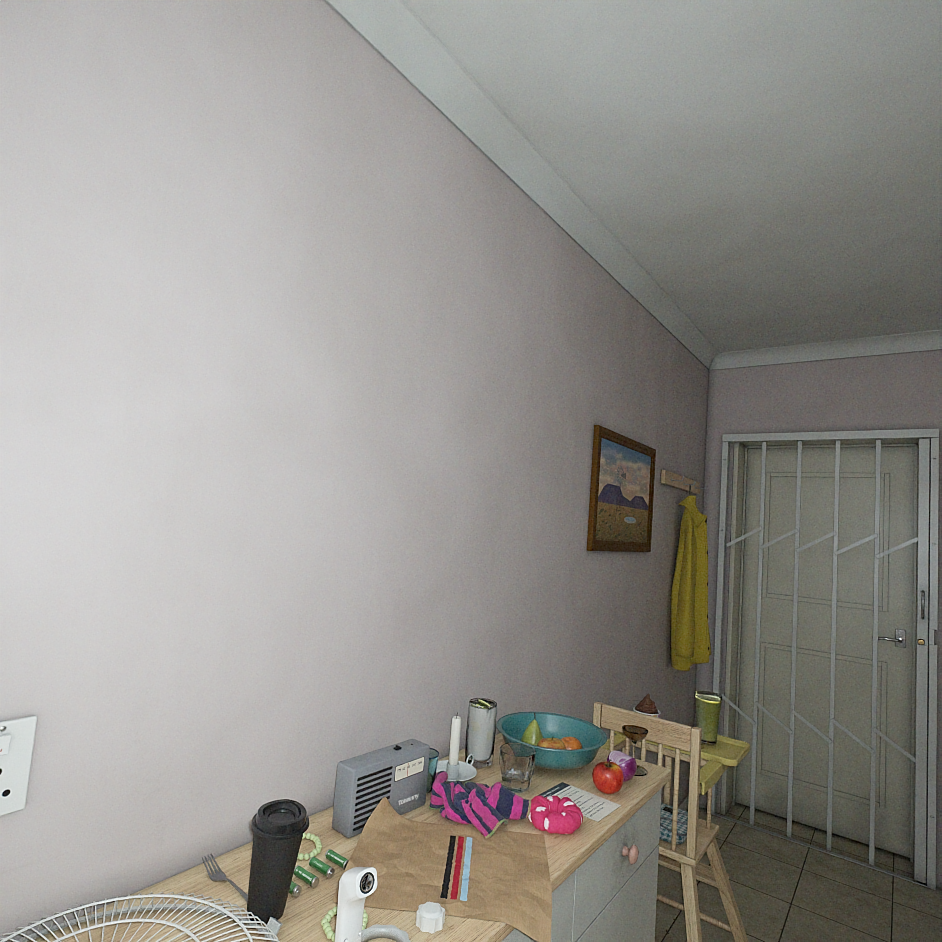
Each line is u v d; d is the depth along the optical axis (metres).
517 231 1.722
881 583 2.980
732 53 1.288
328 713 1.172
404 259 1.336
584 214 1.969
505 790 1.188
